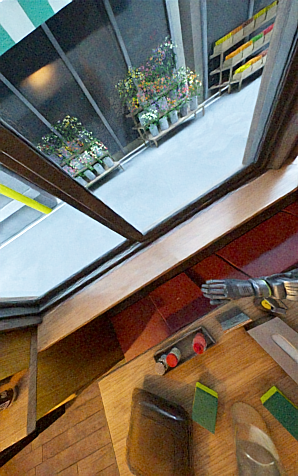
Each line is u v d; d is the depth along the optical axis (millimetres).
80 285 618
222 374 448
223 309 543
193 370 481
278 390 381
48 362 592
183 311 775
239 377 430
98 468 869
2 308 535
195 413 407
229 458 361
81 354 714
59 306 630
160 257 558
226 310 537
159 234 603
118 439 461
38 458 1014
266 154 530
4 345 538
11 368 503
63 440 1014
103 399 537
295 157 554
